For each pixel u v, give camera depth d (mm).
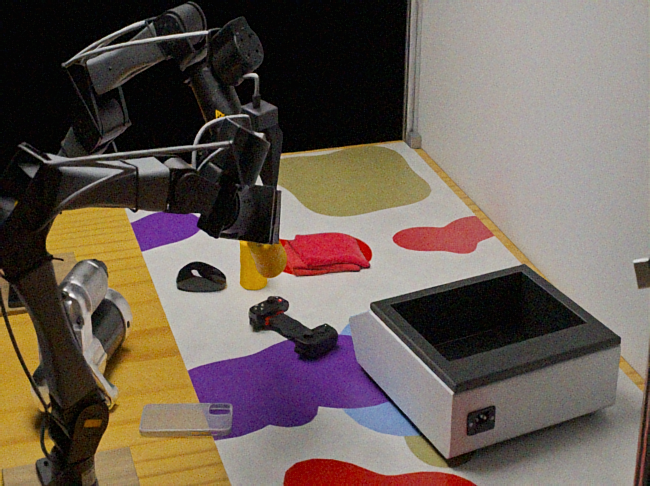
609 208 2207
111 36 2046
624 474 1909
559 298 2103
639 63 2072
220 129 1808
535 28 2415
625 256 2170
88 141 2151
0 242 1591
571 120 2311
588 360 1981
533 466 1922
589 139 2253
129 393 2078
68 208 1645
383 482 1880
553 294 2115
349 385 2111
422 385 1950
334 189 2814
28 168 1641
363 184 2841
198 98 2008
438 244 2582
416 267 2491
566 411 1993
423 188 2828
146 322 2283
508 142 2575
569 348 1962
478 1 2653
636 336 2159
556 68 2349
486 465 1922
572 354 1959
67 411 1733
